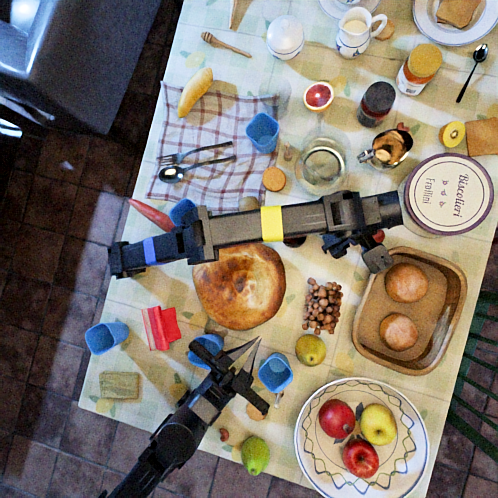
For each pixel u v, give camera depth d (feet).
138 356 3.049
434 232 2.450
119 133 5.153
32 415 5.911
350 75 2.881
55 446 5.836
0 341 6.042
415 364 2.642
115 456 5.683
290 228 1.920
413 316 2.729
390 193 2.086
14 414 5.957
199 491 5.475
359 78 2.870
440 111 2.773
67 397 5.848
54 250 5.962
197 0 3.088
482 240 2.697
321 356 2.615
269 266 2.769
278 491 5.307
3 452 5.959
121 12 4.167
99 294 5.833
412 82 2.633
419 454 2.511
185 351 2.992
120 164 5.851
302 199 2.900
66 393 5.840
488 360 4.965
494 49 2.733
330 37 2.914
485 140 2.695
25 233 6.048
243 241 1.906
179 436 1.849
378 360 2.539
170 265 3.038
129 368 3.056
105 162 5.890
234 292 2.885
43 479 5.842
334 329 2.827
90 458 5.742
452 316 2.506
